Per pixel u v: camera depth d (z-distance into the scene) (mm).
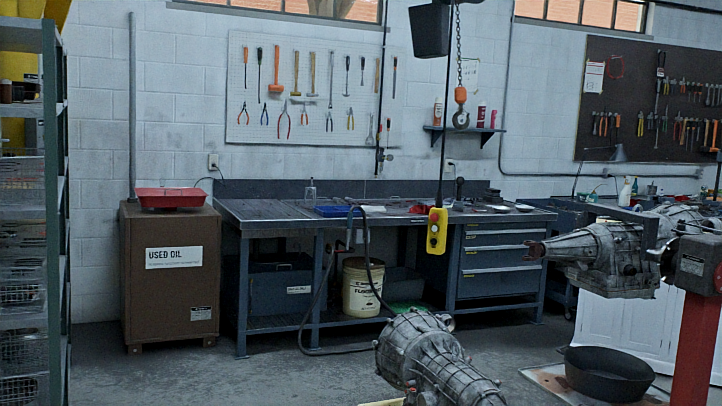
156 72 4279
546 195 5829
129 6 4144
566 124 5784
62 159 2749
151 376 3610
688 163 6489
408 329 2886
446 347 2799
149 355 3894
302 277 4260
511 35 5359
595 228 2815
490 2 5243
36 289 2068
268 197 4723
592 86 5805
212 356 3934
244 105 4479
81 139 4161
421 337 2811
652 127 6147
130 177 4195
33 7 3450
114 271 4386
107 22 4107
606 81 5865
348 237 4005
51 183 1979
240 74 4486
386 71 4940
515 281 4723
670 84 6200
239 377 3662
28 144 3642
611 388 2840
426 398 2604
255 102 4563
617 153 5295
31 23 1887
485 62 5322
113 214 4321
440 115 5097
